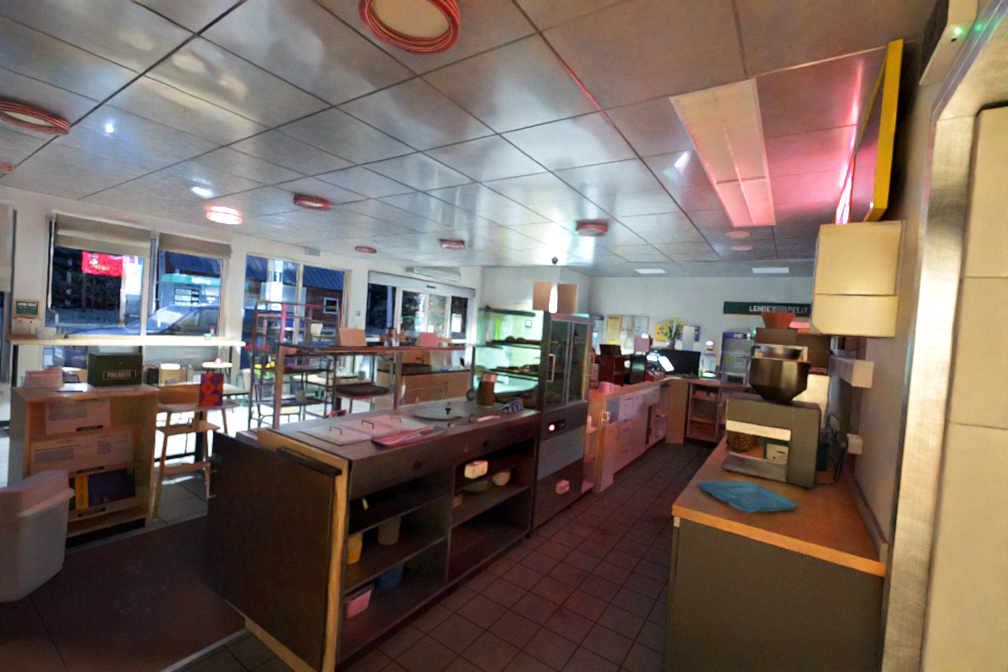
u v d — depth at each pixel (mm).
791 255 4875
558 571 2621
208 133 2644
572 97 1922
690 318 10064
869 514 1428
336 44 1671
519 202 3608
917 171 1295
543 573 2587
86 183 4063
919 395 1102
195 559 2462
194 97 2192
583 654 1962
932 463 1086
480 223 4469
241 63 1852
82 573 2263
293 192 3829
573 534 3112
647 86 1794
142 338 5403
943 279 1082
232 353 6327
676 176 2764
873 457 1545
